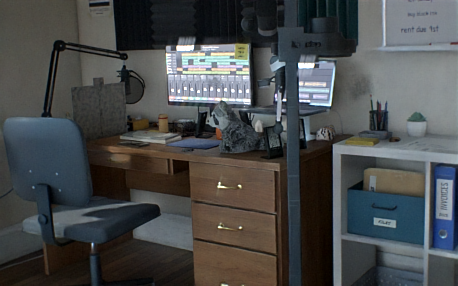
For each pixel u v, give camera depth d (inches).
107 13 143.78
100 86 117.07
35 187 98.79
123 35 139.99
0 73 133.36
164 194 142.78
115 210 107.93
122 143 109.88
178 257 135.92
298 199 71.56
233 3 122.38
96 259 108.53
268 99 122.38
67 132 92.57
